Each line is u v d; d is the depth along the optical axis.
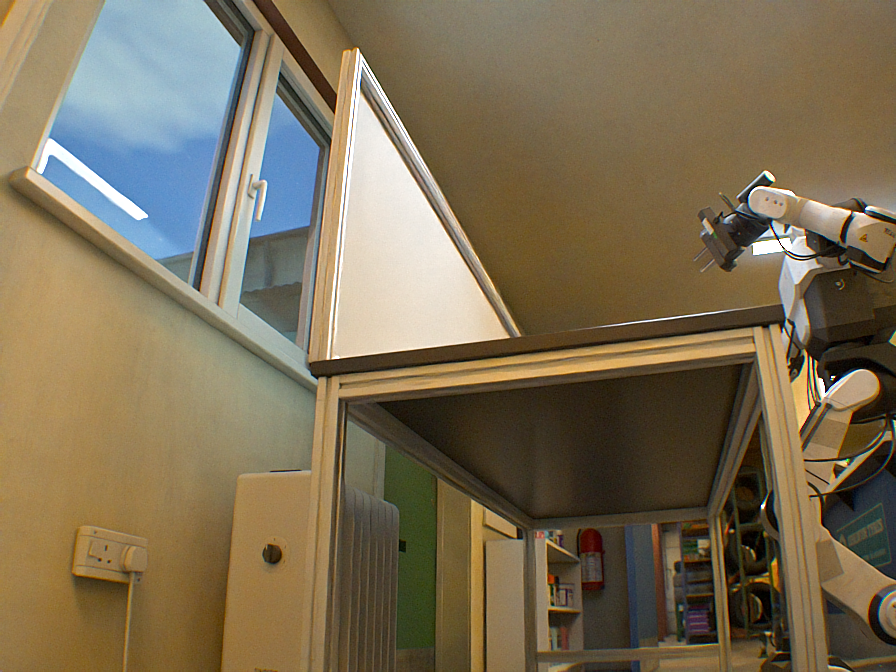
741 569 7.831
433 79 2.754
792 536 0.824
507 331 2.804
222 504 1.469
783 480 0.857
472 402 1.280
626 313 4.746
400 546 2.816
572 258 4.072
